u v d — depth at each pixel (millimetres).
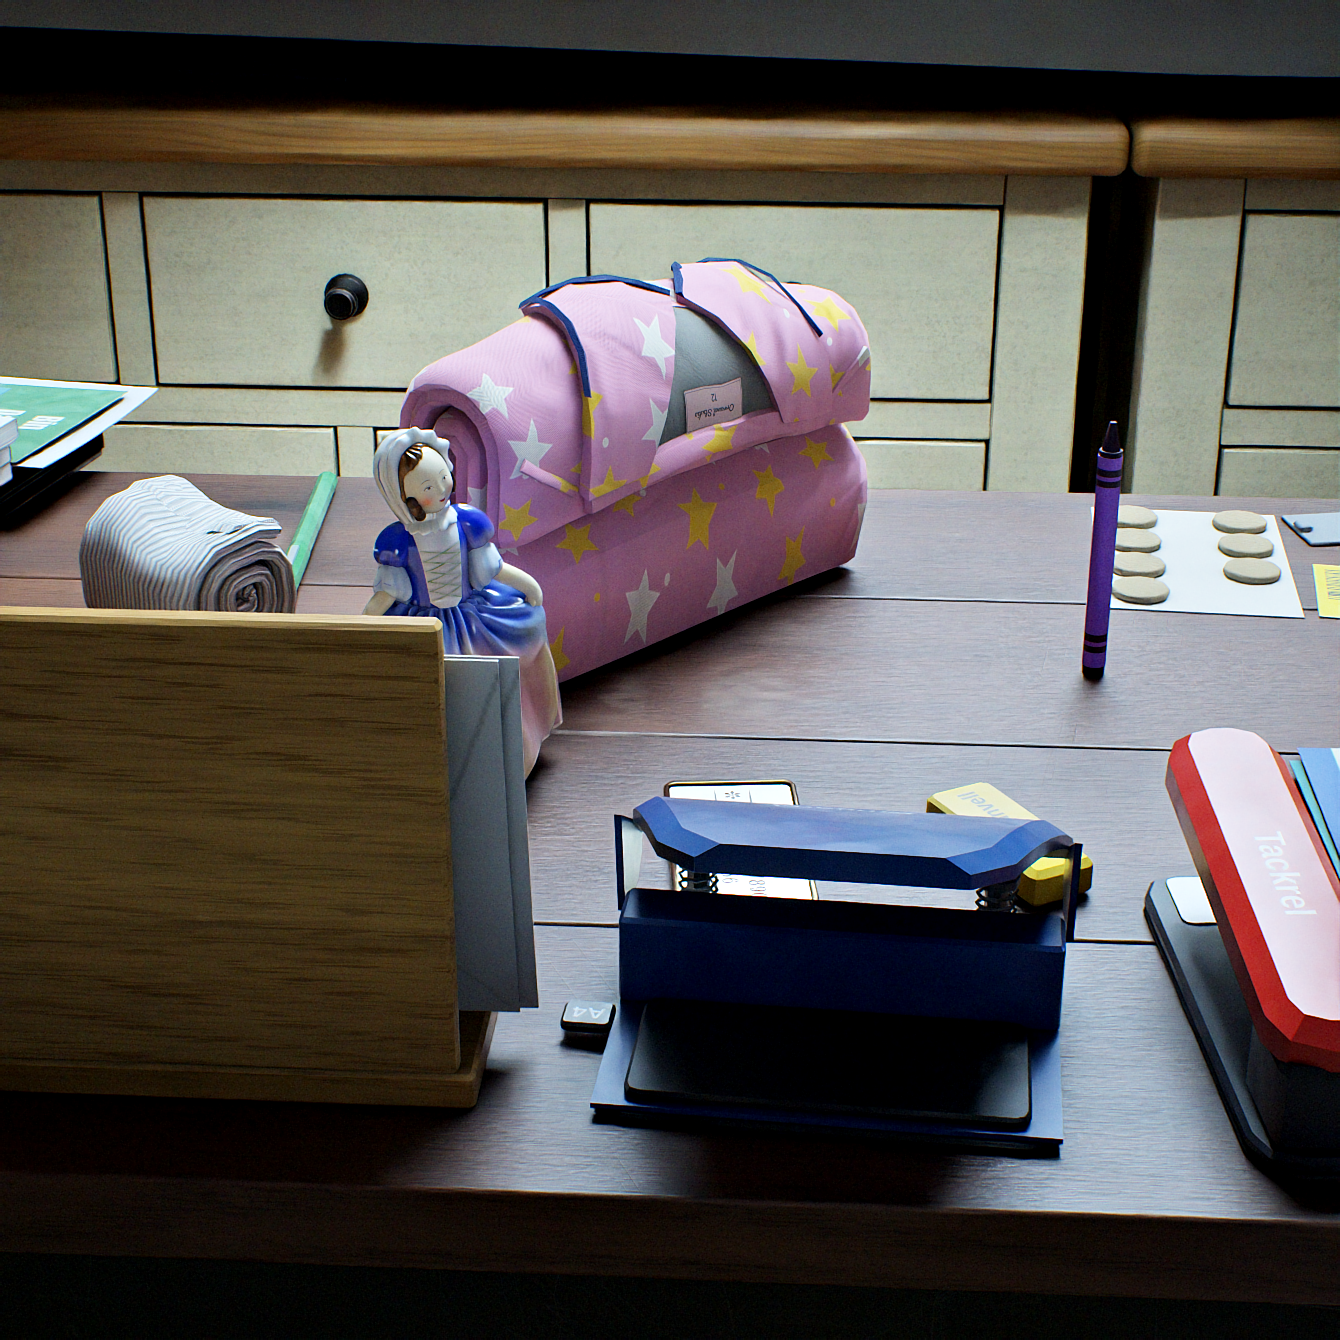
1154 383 2104
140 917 562
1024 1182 553
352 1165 559
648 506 814
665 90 2137
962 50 1995
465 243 2086
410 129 2024
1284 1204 546
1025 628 860
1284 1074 546
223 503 980
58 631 533
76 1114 578
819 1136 568
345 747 540
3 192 2100
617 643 816
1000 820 581
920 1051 591
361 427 2167
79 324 2138
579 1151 564
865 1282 554
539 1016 619
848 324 865
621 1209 549
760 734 777
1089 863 674
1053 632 856
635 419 780
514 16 2006
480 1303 626
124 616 532
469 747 552
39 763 547
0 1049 580
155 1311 634
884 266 2072
